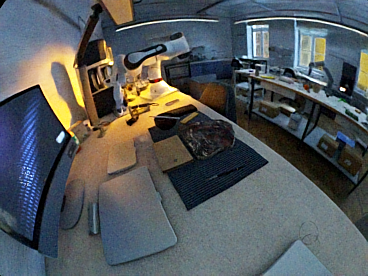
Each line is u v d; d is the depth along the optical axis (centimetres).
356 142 134.3
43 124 26.7
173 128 64.1
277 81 162.1
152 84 106.8
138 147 56.1
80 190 37.3
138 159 49.9
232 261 20.0
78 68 46.1
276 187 32.6
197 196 34.5
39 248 7.9
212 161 44.3
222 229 26.7
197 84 230.1
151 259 21.7
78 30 89.4
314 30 169.7
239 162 42.3
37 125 23.3
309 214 22.9
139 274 18.3
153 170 44.6
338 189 91.3
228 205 31.5
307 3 122.8
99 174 44.9
